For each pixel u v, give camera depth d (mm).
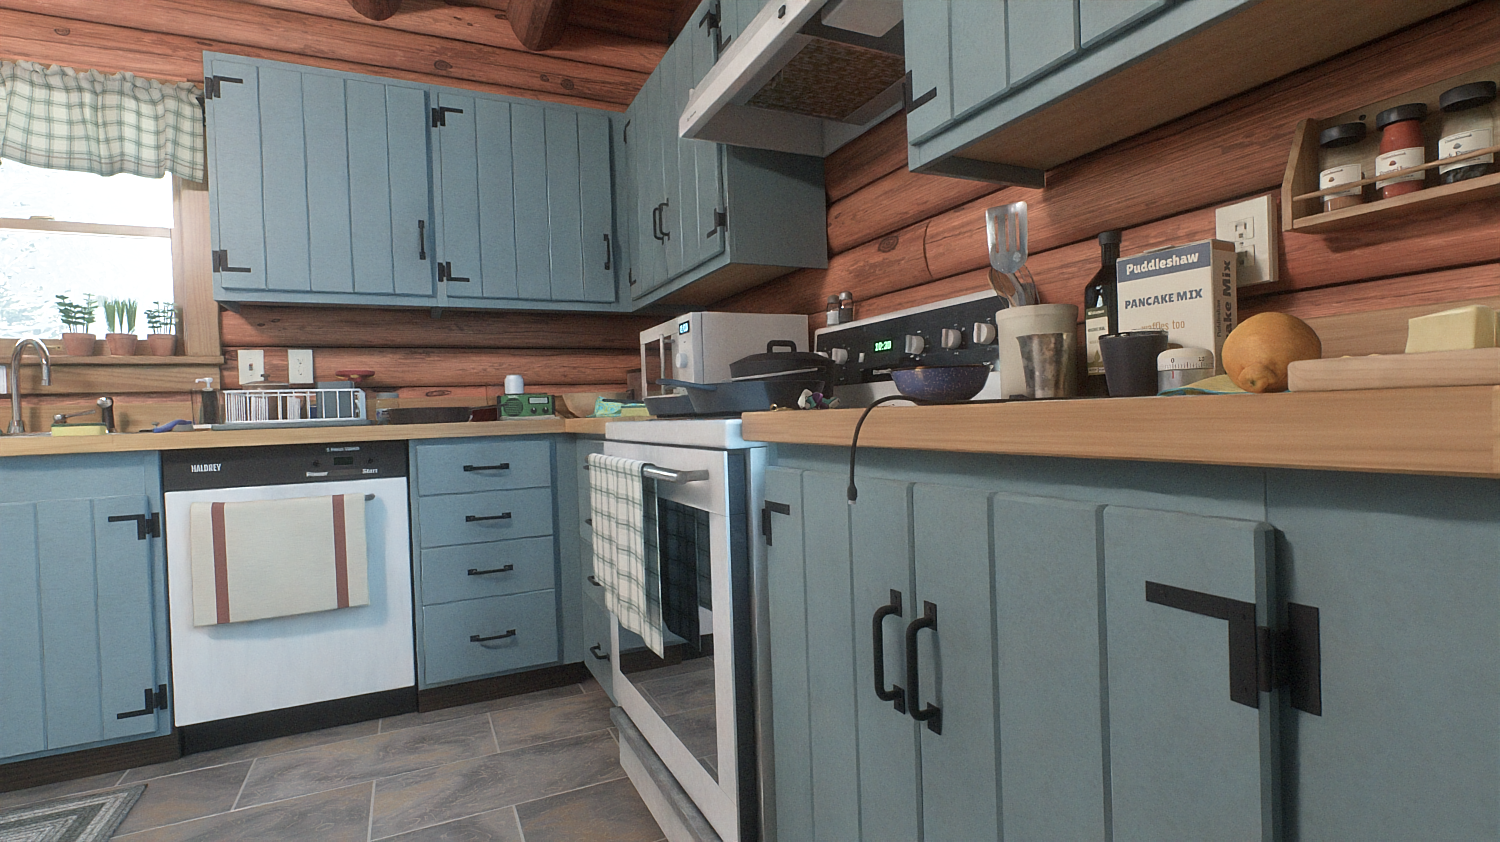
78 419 2321
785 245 2020
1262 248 1008
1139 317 1077
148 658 1919
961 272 1636
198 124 2405
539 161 2640
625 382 3144
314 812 1718
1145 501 553
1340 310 956
